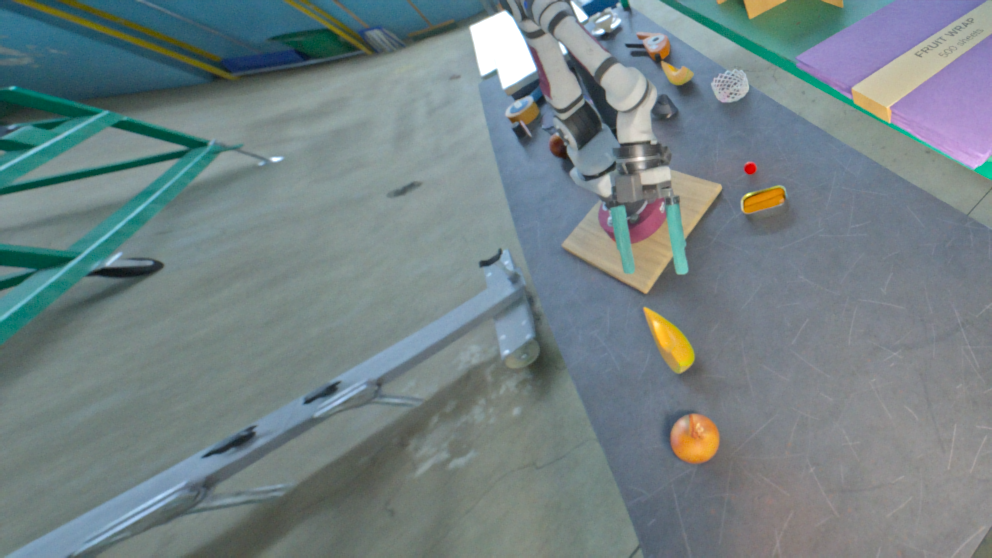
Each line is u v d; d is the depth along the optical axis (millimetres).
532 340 1432
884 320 788
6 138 2027
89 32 3307
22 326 1652
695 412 644
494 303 1431
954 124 403
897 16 563
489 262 1419
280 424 1195
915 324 779
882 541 501
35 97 2212
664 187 580
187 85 3492
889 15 566
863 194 1026
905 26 542
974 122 403
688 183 1049
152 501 1095
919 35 524
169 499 1091
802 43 563
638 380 680
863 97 445
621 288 833
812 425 638
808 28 592
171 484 1139
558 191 1055
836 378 703
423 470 1201
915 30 533
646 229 911
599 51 563
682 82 1387
